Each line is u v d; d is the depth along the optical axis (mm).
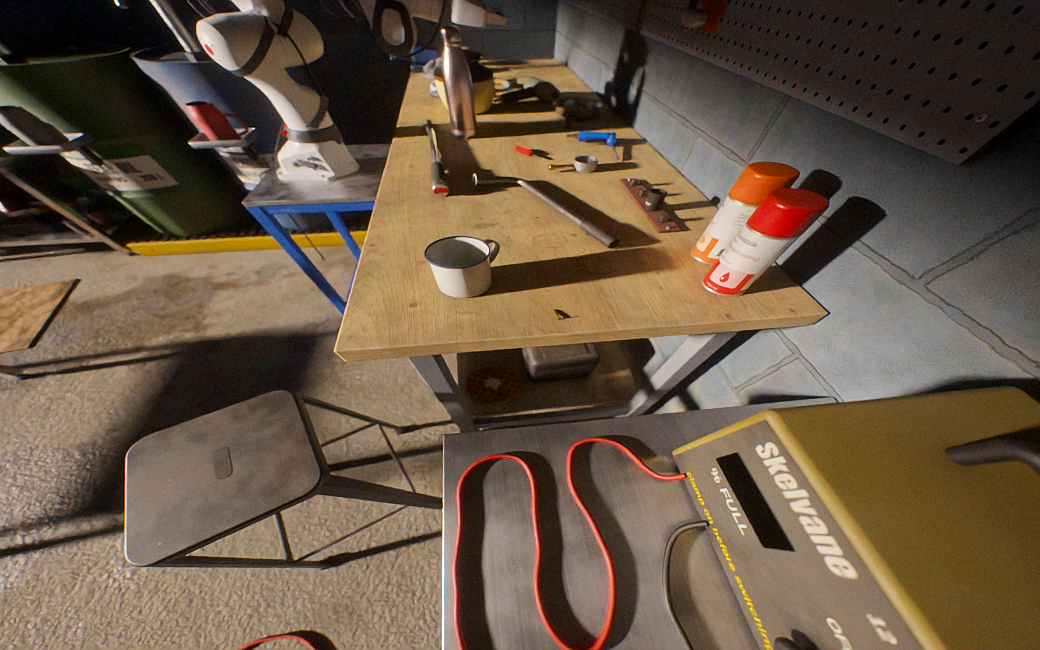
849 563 210
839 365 490
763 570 288
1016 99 285
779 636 280
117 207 2020
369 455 1181
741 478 299
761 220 403
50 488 1103
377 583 942
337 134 930
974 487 225
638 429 467
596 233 595
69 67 1247
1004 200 315
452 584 351
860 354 460
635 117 989
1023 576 193
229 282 1793
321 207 927
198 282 1792
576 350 996
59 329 1565
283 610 902
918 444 244
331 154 944
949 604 184
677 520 392
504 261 568
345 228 1445
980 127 307
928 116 341
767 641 296
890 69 366
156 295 1723
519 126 1011
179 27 1195
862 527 209
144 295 1722
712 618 334
